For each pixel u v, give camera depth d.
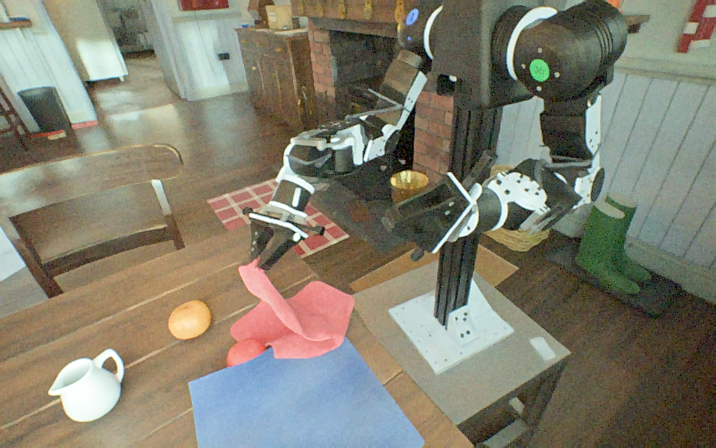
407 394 0.524
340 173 0.649
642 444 1.125
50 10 5.221
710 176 1.446
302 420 0.498
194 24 4.515
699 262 1.580
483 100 0.555
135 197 2.635
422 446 0.465
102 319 0.671
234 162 3.088
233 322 0.651
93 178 0.985
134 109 4.646
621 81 1.577
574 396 1.262
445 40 0.589
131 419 0.511
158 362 0.588
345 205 2.388
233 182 2.770
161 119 4.225
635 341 1.436
